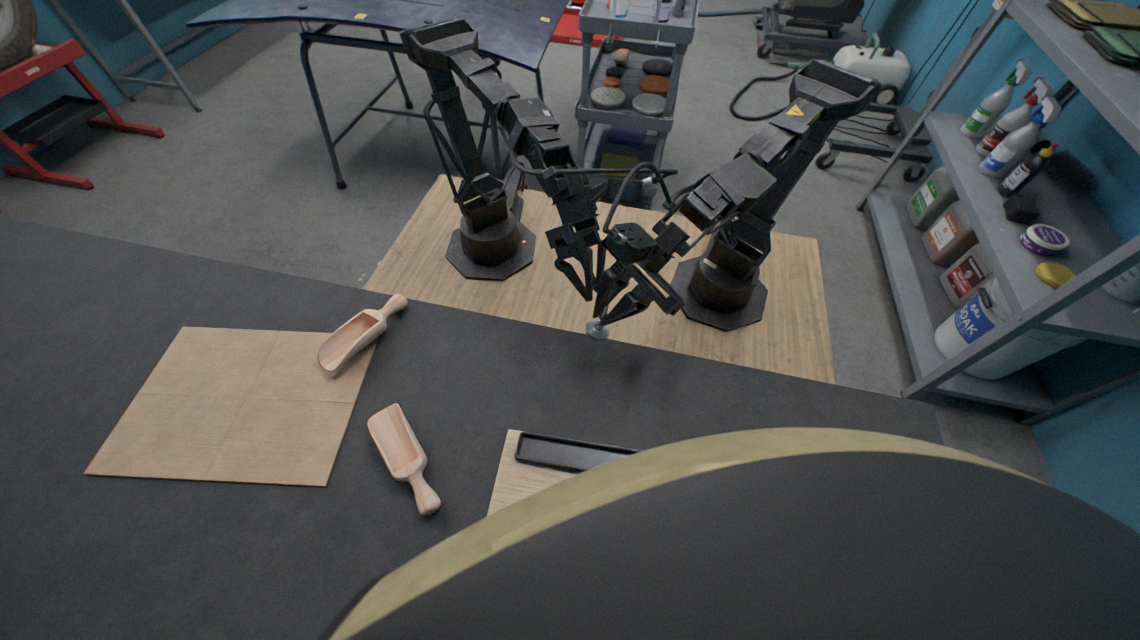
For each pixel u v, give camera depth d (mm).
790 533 264
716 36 3563
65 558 541
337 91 2961
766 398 683
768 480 279
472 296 928
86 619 505
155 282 801
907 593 256
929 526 279
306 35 1897
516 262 975
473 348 728
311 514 574
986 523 287
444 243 1019
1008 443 1581
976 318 1507
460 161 836
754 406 674
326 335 734
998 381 1593
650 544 252
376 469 610
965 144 1743
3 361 700
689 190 592
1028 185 1593
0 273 808
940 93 1817
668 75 2088
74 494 585
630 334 877
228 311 765
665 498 266
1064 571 283
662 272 976
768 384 697
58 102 2416
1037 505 303
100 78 2708
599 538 250
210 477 596
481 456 623
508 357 719
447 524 570
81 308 764
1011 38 2085
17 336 728
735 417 663
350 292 794
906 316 1761
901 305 1798
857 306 1941
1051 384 1575
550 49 3380
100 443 625
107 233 2136
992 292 1456
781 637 238
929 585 261
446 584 231
